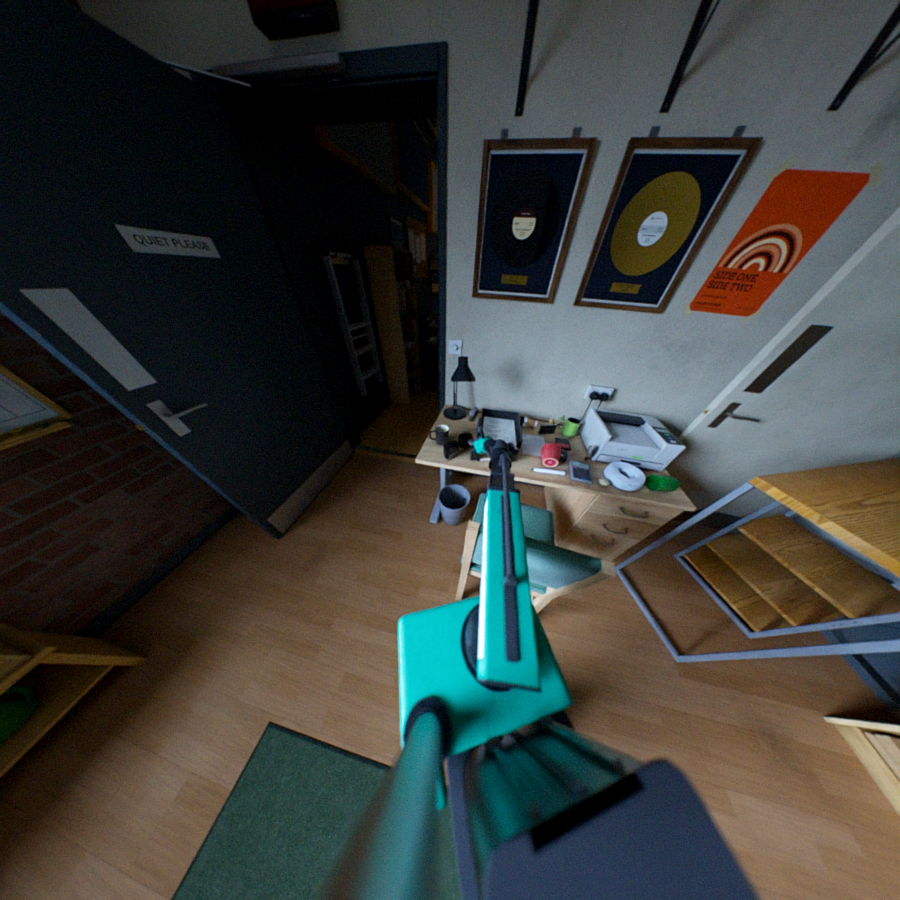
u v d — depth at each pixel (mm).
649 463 1079
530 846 177
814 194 695
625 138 705
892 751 774
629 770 213
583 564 563
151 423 796
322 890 617
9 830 655
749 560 1238
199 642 1036
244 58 744
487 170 809
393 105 804
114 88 596
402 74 702
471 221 922
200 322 881
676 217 787
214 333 933
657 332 1046
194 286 843
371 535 1530
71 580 936
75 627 965
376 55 686
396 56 680
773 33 547
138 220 683
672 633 1154
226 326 971
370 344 2265
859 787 789
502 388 1422
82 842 649
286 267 1236
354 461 2114
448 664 427
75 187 572
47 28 498
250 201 965
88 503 950
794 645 1126
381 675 988
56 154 539
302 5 622
